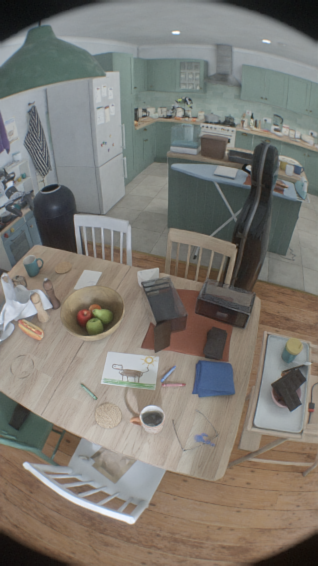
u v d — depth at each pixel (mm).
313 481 1138
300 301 2277
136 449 799
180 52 3354
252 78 3132
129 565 804
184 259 2680
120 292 1325
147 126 3843
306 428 821
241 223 1768
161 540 963
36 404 897
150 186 3917
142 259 2679
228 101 3844
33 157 2464
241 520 1031
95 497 1170
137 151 3803
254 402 902
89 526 1009
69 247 2237
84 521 1032
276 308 2224
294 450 1340
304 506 1011
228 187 2470
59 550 825
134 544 935
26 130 2256
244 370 1019
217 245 1435
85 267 1458
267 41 1914
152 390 968
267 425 839
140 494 884
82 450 1025
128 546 921
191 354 1079
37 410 879
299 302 2269
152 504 1156
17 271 1443
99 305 1221
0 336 1108
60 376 995
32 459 1303
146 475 954
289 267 2615
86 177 2930
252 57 3012
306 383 931
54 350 1081
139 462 1000
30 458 1305
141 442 819
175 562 829
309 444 1350
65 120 2446
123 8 1170
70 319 1139
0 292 1321
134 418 806
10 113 1924
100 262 1486
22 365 1017
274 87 3102
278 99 3237
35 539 851
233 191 2480
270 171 1464
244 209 1760
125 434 839
